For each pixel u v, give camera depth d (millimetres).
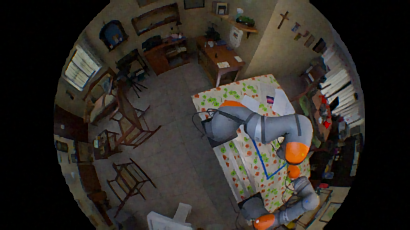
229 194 1407
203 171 1514
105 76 1152
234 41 1132
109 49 738
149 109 1760
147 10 582
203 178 1482
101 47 575
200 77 1961
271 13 341
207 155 1585
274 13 324
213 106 1044
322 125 980
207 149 1610
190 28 1445
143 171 1438
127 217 715
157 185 1399
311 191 265
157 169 1483
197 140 1643
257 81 1156
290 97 1945
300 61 1373
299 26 378
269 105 1070
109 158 1425
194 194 1396
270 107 1066
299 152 253
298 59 1267
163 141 1617
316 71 1323
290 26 440
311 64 1437
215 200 1372
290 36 619
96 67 806
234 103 535
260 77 1179
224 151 932
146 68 1805
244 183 812
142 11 542
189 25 1356
